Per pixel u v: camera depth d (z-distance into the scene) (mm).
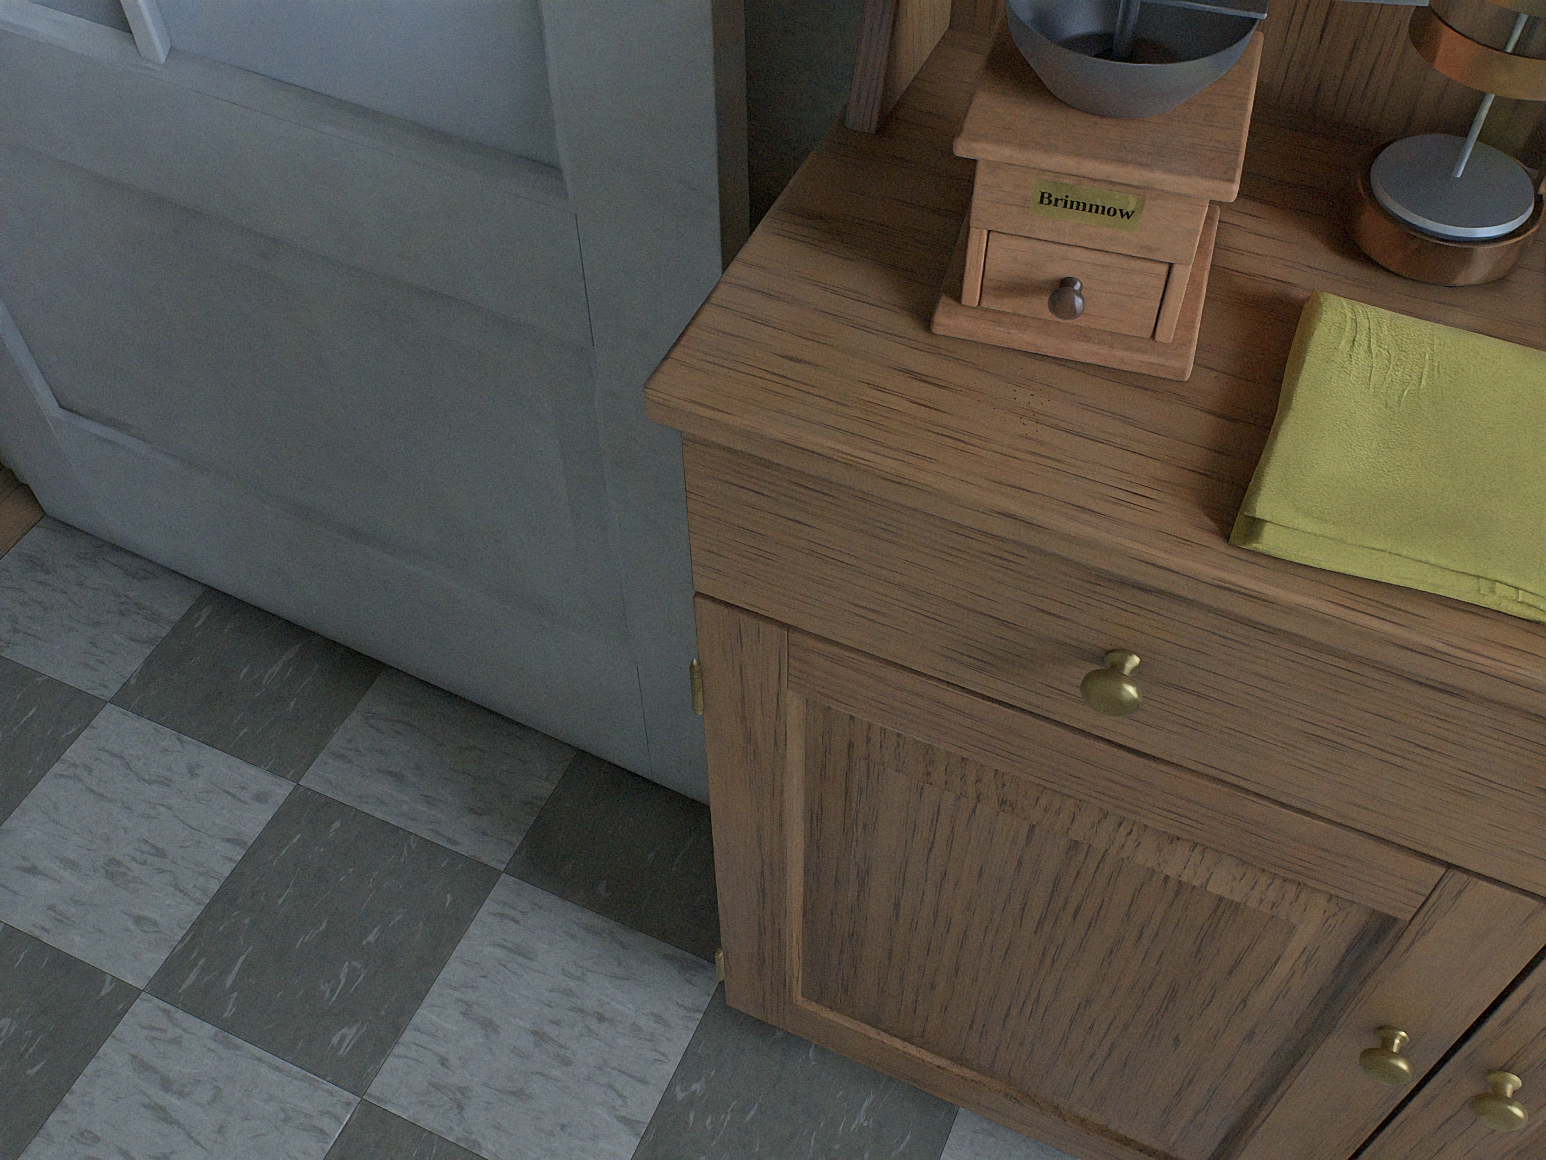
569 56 902
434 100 1009
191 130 1126
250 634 1704
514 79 961
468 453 1282
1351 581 651
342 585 1575
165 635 1704
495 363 1170
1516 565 636
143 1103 1376
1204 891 870
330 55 1024
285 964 1458
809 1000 1263
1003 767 862
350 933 1478
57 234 1331
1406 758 709
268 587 1665
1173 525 672
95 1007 1433
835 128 856
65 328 1452
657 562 1263
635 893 1503
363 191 1085
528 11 915
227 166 1138
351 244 1137
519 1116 1366
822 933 1148
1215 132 663
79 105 1168
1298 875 817
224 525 1601
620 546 1273
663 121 905
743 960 1239
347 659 1682
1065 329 734
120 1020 1424
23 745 1615
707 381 730
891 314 759
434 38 967
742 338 749
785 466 746
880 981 1157
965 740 858
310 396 1334
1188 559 660
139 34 1081
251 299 1263
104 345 1440
